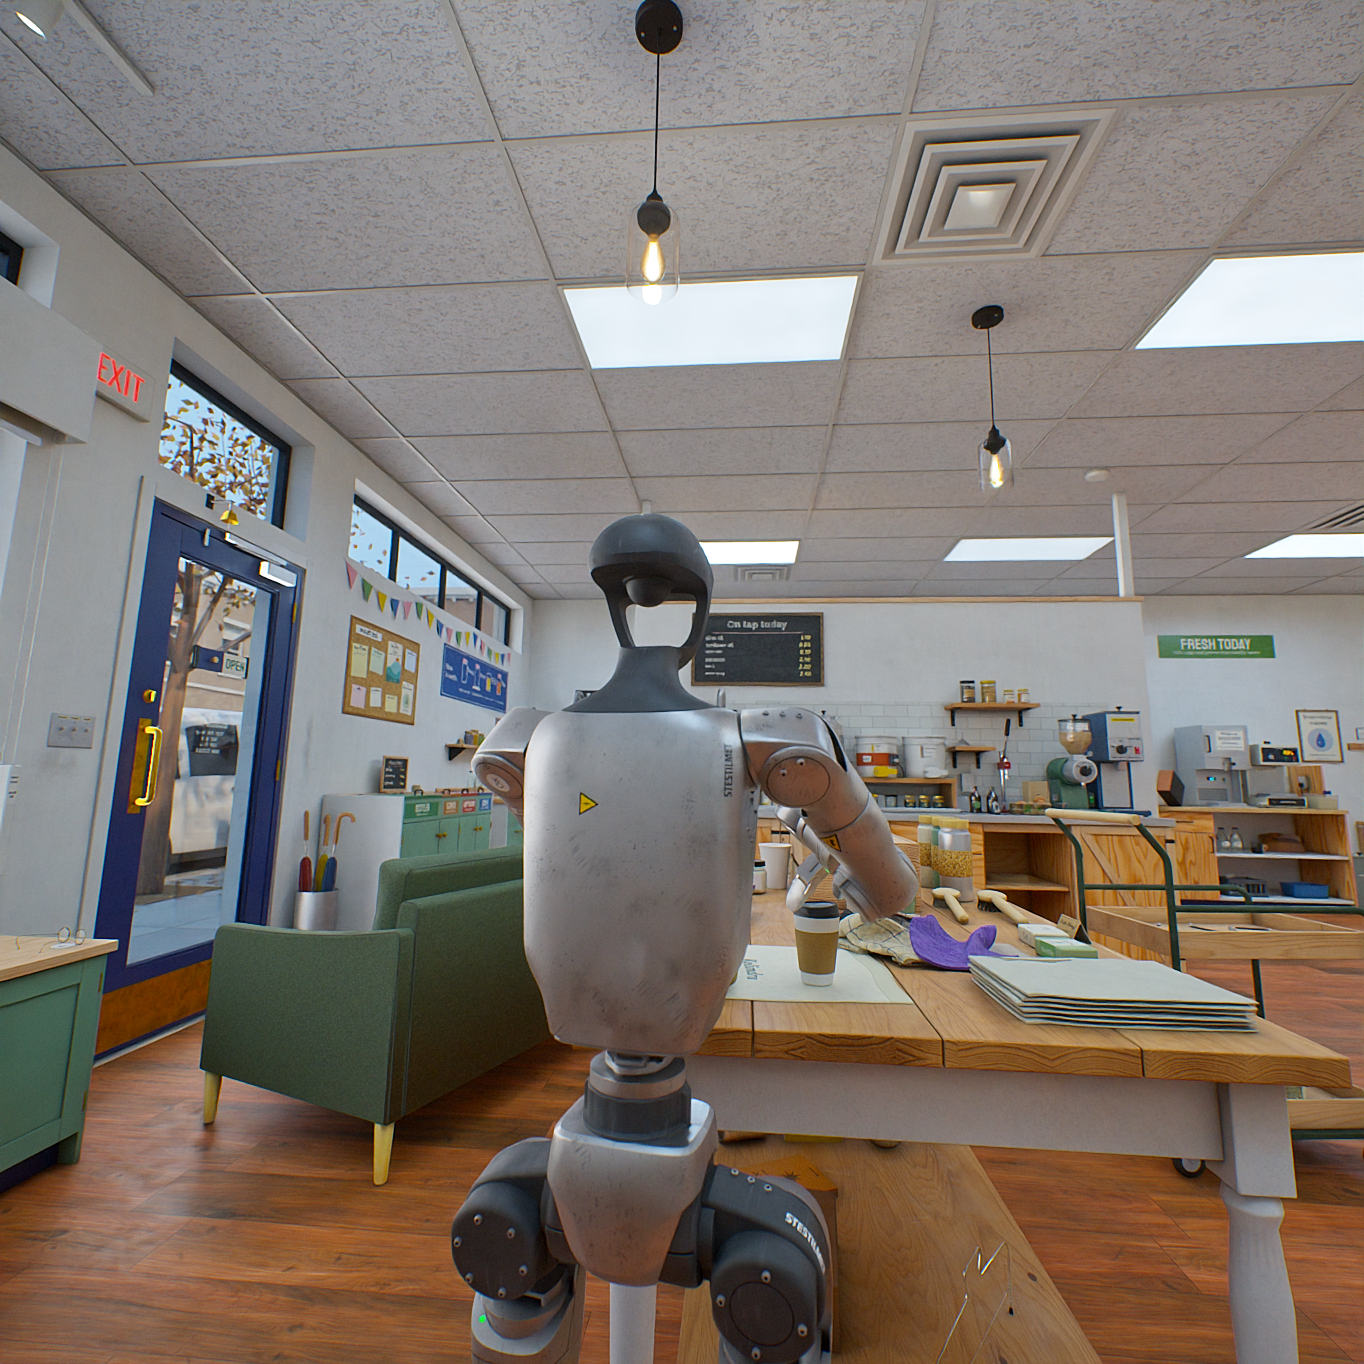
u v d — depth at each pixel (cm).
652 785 58.7
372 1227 163.9
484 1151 198.1
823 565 636.8
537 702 755.8
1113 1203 178.3
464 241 258.5
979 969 98.2
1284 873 663.8
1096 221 244.7
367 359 333.2
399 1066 184.9
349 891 378.6
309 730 377.9
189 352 299.1
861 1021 82.6
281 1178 183.2
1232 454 413.2
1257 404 358.9
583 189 234.8
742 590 724.1
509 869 239.0
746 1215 56.4
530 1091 236.5
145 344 273.9
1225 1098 78.5
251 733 360.3
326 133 216.0
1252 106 202.6
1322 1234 167.2
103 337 256.0
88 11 182.4
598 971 58.3
